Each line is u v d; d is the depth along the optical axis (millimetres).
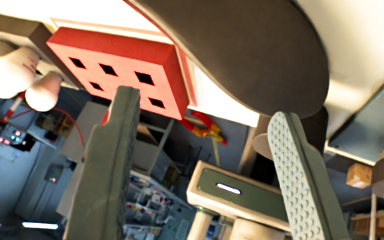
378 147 313
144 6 137
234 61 166
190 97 403
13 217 4885
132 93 92
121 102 87
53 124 5599
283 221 519
